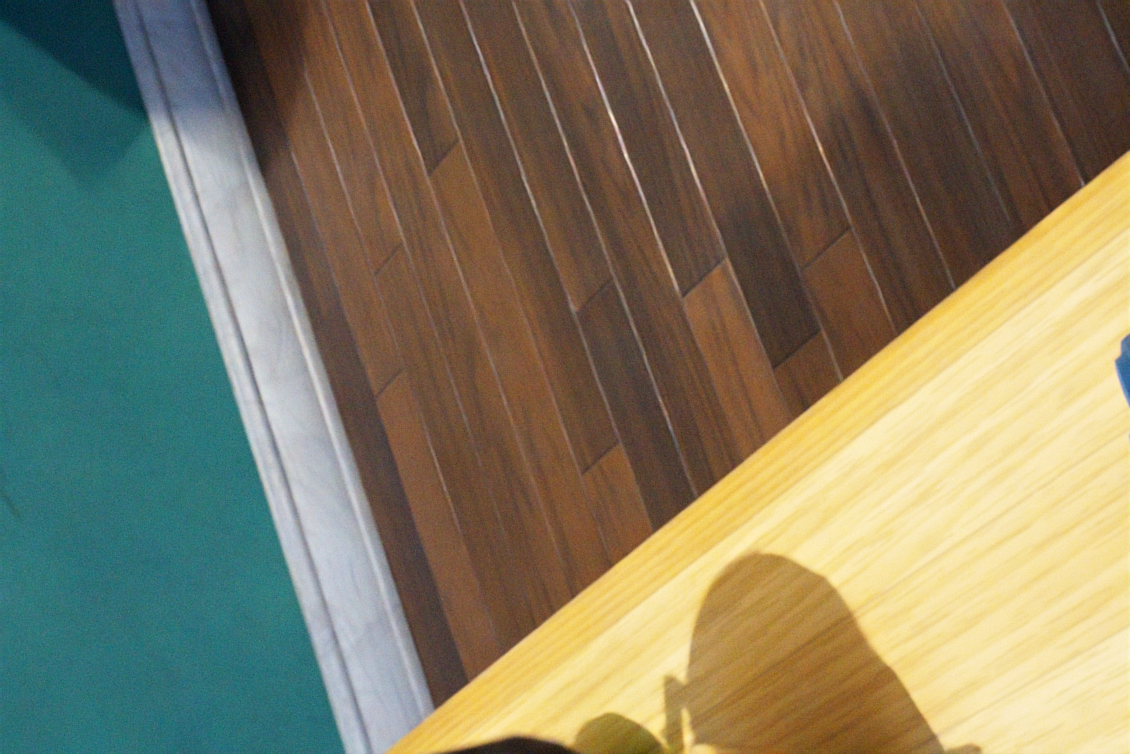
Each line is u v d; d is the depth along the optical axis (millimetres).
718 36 2220
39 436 2726
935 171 2003
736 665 823
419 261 2700
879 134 2054
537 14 2457
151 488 2760
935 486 732
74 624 2648
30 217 2843
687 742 851
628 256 2372
